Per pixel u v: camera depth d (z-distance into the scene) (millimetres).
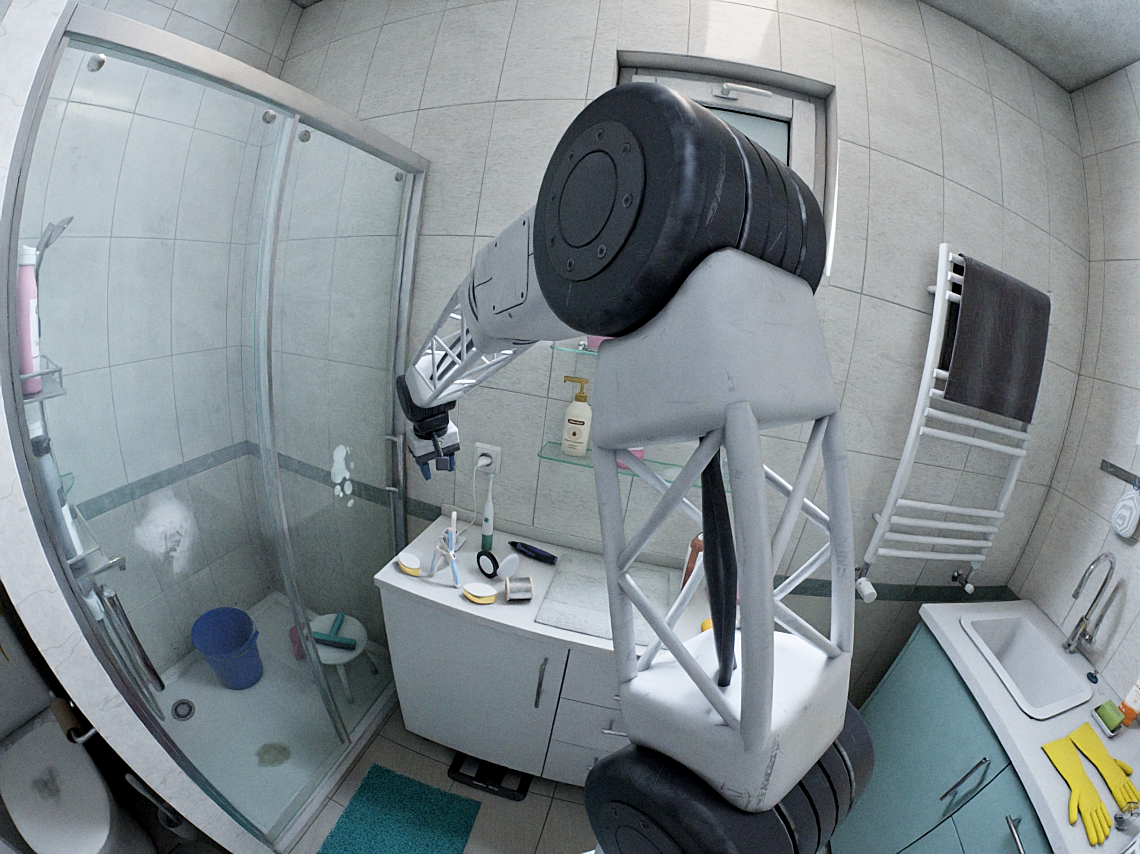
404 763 997
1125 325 411
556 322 290
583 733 861
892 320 821
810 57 709
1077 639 388
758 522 125
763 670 116
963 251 719
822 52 694
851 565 162
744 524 127
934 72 601
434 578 911
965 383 704
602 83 858
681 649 155
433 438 749
